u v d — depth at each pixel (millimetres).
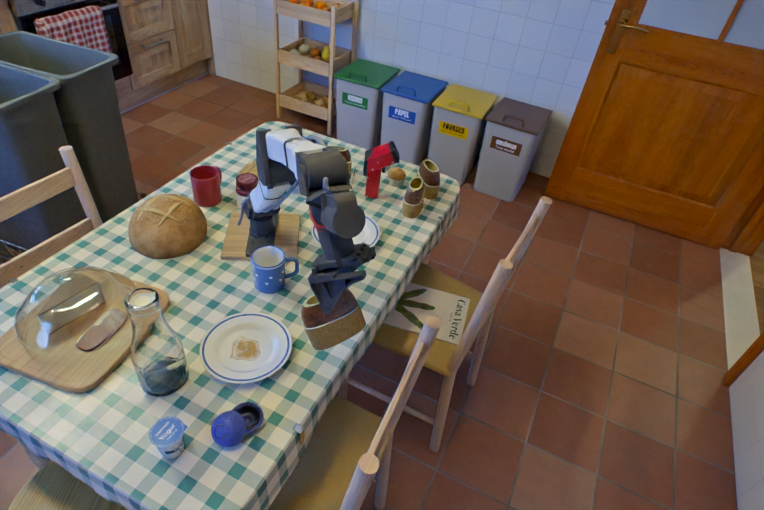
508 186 2958
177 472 918
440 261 2563
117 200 2253
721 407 2041
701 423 1975
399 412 1264
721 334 2351
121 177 2228
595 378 2094
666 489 1759
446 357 1539
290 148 924
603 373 2117
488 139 2846
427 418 1707
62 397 1009
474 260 2592
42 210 1902
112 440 952
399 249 1446
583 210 3029
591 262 2665
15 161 1747
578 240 2800
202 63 3933
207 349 1105
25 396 1004
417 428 1850
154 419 991
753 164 2527
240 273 1316
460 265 2553
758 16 2216
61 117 1941
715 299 2531
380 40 3261
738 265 2758
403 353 1548
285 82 3768
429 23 3065
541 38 2841
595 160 2861
